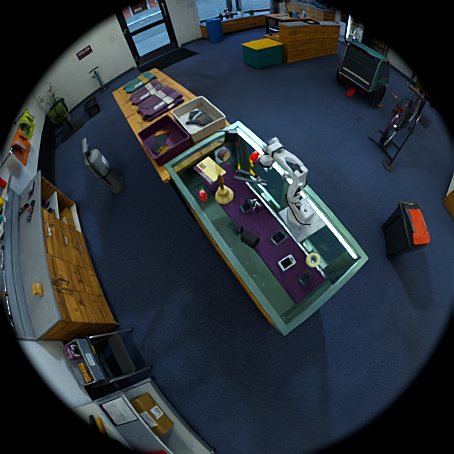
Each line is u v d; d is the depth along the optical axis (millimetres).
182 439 1168
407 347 1322
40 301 1033
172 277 1884
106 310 1664
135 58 3443
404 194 1900
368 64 1806
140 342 1686
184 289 1835
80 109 3379
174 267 1915
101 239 2110
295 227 884
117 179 2180
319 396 1336
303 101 2540
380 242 1762
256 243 846
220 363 1570
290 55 2834
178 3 2647
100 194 2338
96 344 1585
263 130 2381
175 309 1777
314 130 2321
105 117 2984
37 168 2133
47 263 1187
